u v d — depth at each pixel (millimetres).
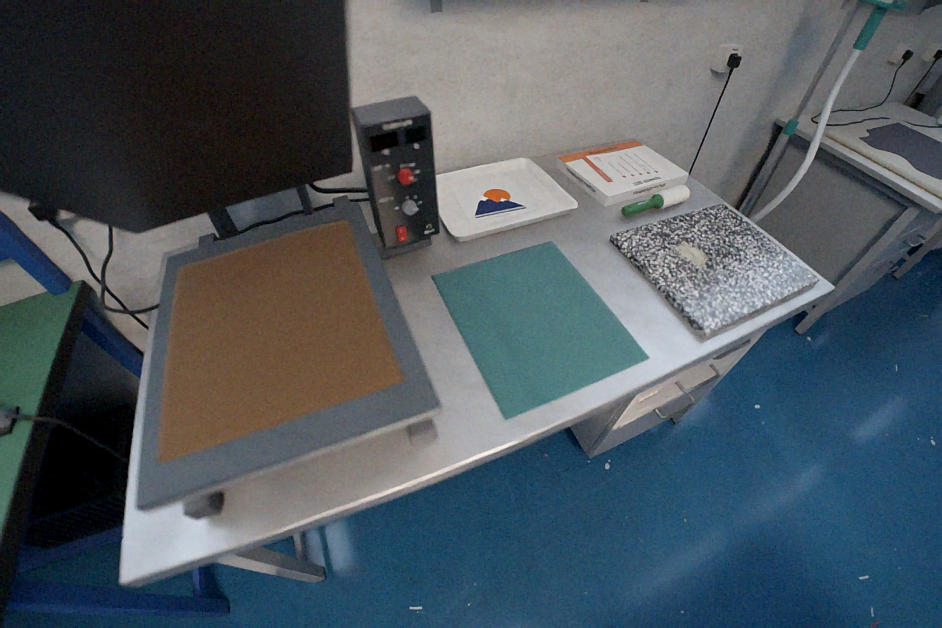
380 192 696
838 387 1488
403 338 561
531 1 829
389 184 691
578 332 728
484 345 714
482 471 1343
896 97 1702
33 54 207
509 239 905
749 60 1183
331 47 321
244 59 296
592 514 1233
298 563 958
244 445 458
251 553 736
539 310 764
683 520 1200
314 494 547
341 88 396
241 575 1119
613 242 885
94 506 926
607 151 1119
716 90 1234
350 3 709
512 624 1037
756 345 1648
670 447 1368
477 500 1278
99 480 1119
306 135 481
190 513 481
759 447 1344
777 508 1198
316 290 626
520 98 1013
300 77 351
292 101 389
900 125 1406
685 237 877
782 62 1241
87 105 273
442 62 869
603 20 920
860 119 1483
